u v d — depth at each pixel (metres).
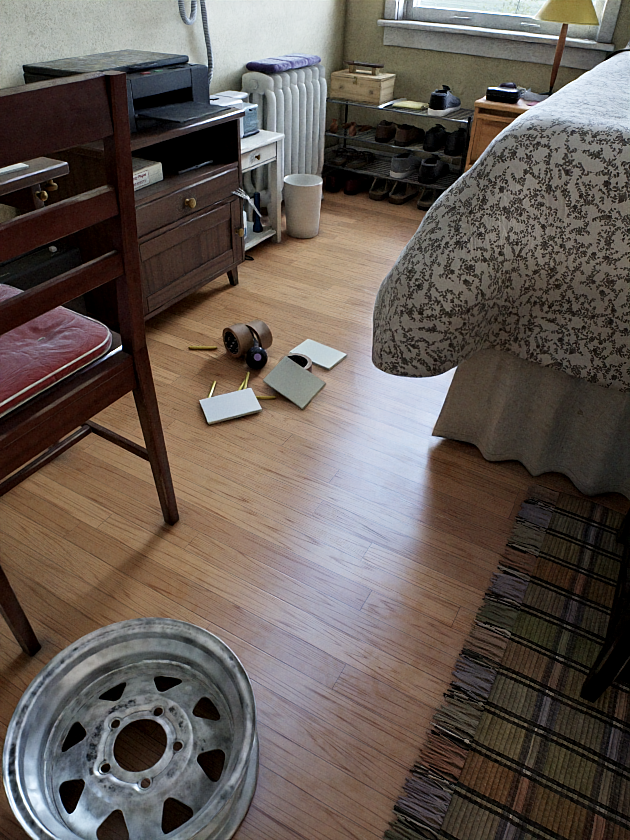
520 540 1.342
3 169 0.950
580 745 0.981
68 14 1.757
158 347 1.926
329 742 0.986
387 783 0.938
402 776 0.947
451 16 2.926
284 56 2.612
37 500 1.387
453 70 2.990
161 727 0.994
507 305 1.262
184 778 0.875
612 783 0.936
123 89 0.787
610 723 1.012
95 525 1.335
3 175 0.939
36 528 1.321
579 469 1.442
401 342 1.259
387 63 3.127
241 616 1.169
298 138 2.755
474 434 1.567
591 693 1.029
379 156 3.408
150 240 1.773
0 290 1.156
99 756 0.888
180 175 1.868
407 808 0.906
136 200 1.675
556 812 0.902
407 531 1.357
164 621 1.006
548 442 1.432
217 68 2.404
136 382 1.103
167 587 1.215
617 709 1.033
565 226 1.136
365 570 1.268
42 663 1.073
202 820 0.775
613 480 1.427
